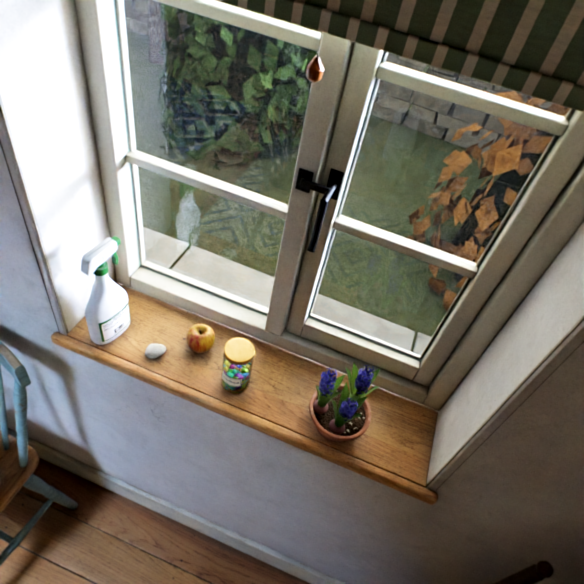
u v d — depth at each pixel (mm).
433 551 1222
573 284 690
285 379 1152
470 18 553
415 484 1023
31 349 1265
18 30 713
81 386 1310
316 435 1063
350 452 1048
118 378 1198
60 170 911
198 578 1651
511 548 1074
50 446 1755
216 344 1189
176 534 1734
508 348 853
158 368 1114
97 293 1035
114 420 1387
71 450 1700
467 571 1231
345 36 606
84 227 1050
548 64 556
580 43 533
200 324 1149
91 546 1663
